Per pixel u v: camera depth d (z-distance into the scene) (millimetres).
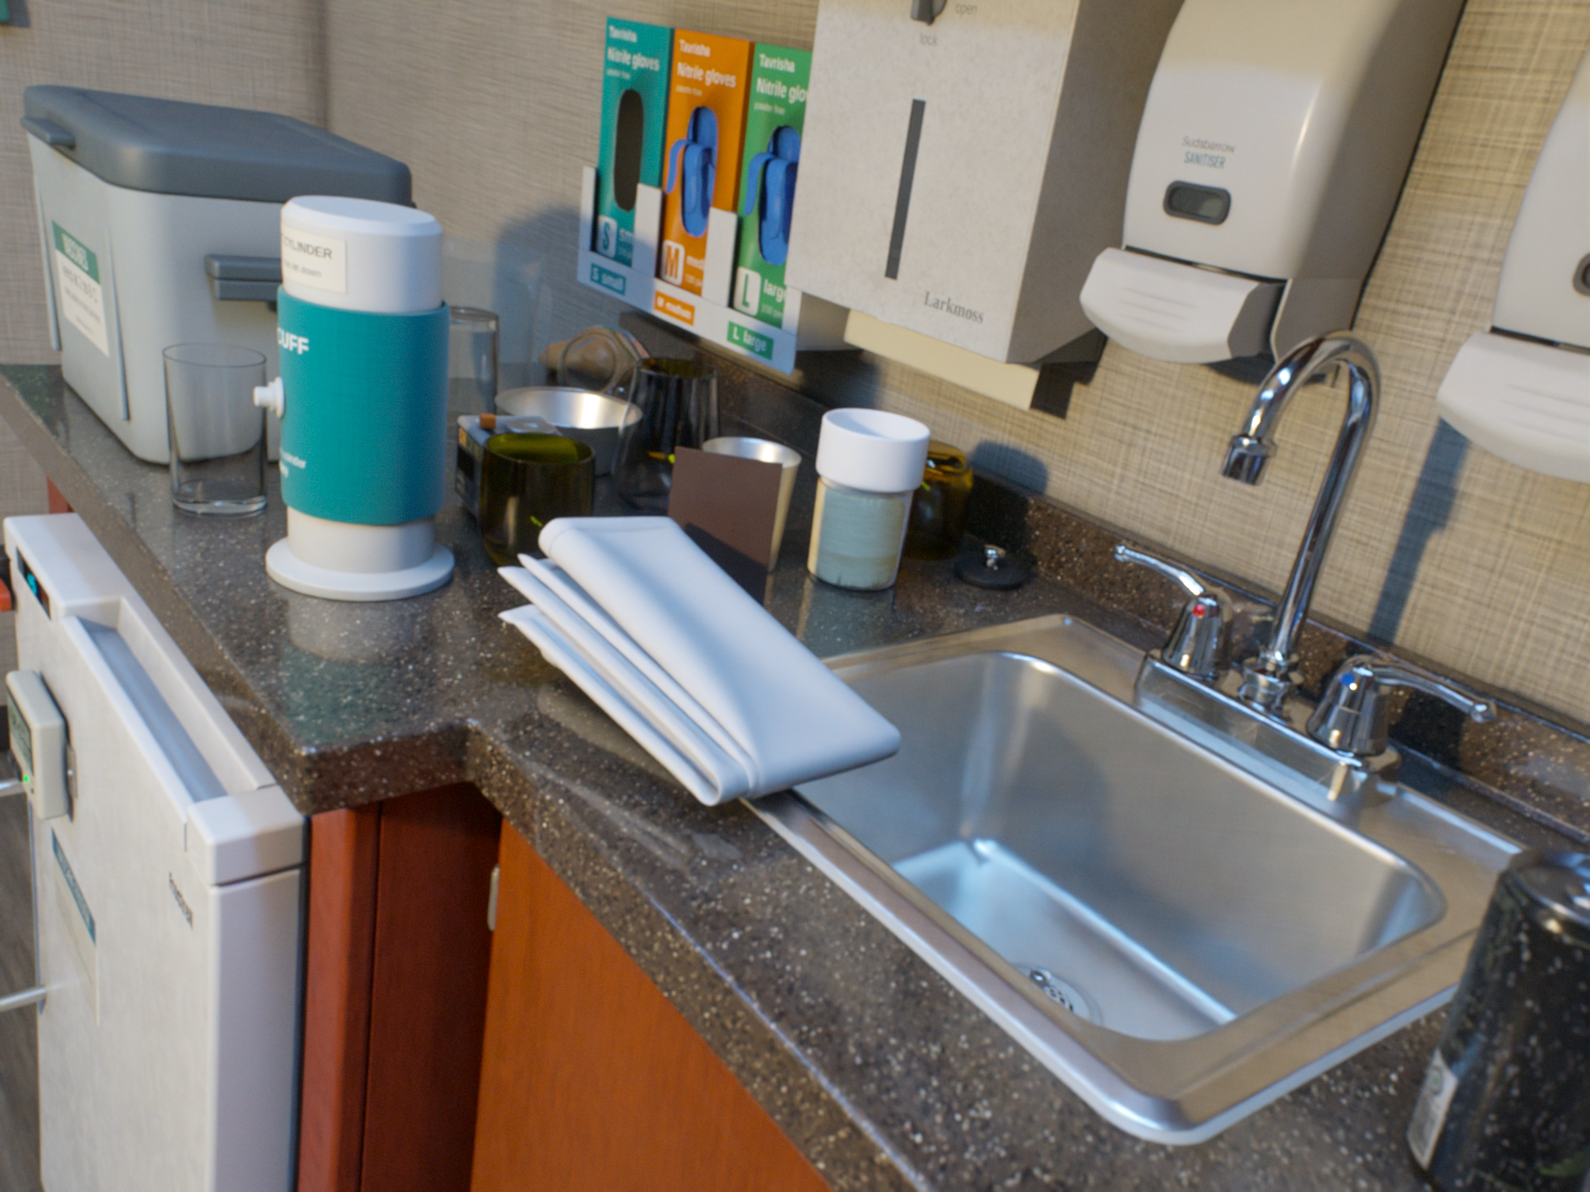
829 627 933
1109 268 893
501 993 784
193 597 839
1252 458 724
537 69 1680
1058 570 1083
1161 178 868
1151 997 839
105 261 1007
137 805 920
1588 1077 481
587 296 1659
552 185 1690
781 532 1007
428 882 793
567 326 1708
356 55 2102
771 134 1220
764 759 678
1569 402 686
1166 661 879
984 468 1156
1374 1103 561
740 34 1355
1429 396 856
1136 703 881
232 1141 872
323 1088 829
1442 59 825
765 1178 582
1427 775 850
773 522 878
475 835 801
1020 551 1113
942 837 949
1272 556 953
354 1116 827
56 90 1103
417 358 835
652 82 1358
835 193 1098
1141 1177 502
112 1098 1091
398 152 2035
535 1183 774
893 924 618
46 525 1160
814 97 1104
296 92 2193
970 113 973
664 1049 639
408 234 808
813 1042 541
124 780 942
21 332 2095
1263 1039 576
